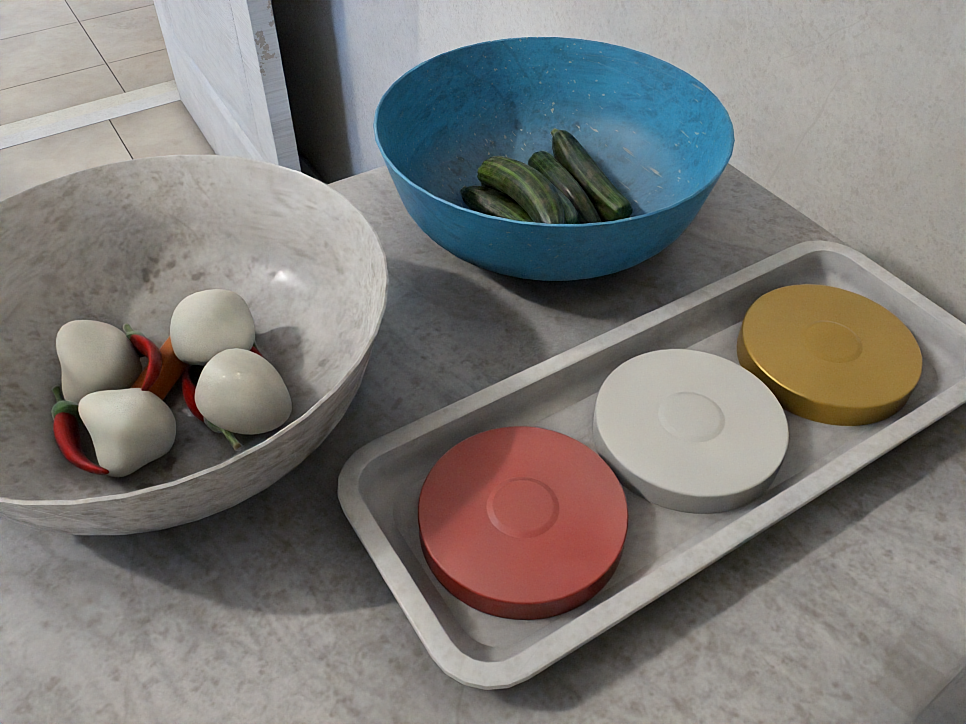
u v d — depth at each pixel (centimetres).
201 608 34.4
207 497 31.8
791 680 32.5
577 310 47.0
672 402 39.8
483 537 34.8
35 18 267.4
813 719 31.5
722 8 72.4
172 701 31.7
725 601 34.8
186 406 41.1
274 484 38.7
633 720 31.4
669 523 36.9
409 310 46.9
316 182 42.4
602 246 41.9
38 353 41.9
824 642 33.6
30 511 29.7
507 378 40.5
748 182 55.9
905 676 32.6
